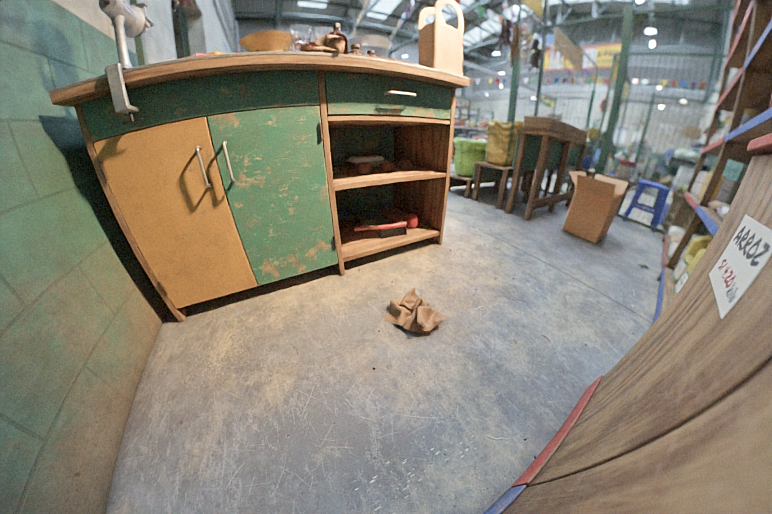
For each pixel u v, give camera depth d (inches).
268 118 22.41
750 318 2.60
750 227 3.87
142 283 23.86
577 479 6.14
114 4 8.05
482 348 24.27
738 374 2.22
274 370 21.89
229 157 22.18
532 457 13.23
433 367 22.53
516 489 10.23
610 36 184.32
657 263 37.57
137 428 13.15
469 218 62.67
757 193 3.75
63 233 11.91
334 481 12.91
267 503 10.85
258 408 17.84
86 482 6.32
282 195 27.54
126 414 13.67
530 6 53.50
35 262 8.60
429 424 17.09
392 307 29.90
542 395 18.05
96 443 8.99
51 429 5.96
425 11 26.02
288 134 24.42
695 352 4.72
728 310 3.80
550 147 67.10
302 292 34.34
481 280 36.29
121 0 8.50
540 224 59.05
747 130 9.14
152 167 17.99
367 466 14.05
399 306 28.83
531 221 61.11
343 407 18.69
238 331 26.52
